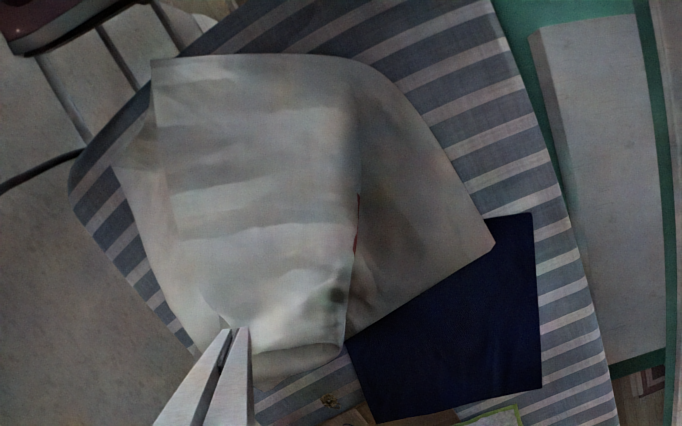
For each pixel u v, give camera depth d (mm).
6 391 166
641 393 1616
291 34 176
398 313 333
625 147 749
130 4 130
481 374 390
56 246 220
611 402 443
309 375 363
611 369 1318
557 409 438
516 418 436
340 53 191
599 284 989
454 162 256
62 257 226
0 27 81
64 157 175
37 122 193
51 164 164
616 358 1164
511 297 338
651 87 297
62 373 214
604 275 972
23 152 182
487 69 212
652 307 1054
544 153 259
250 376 141
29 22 92
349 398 388
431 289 322
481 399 411
